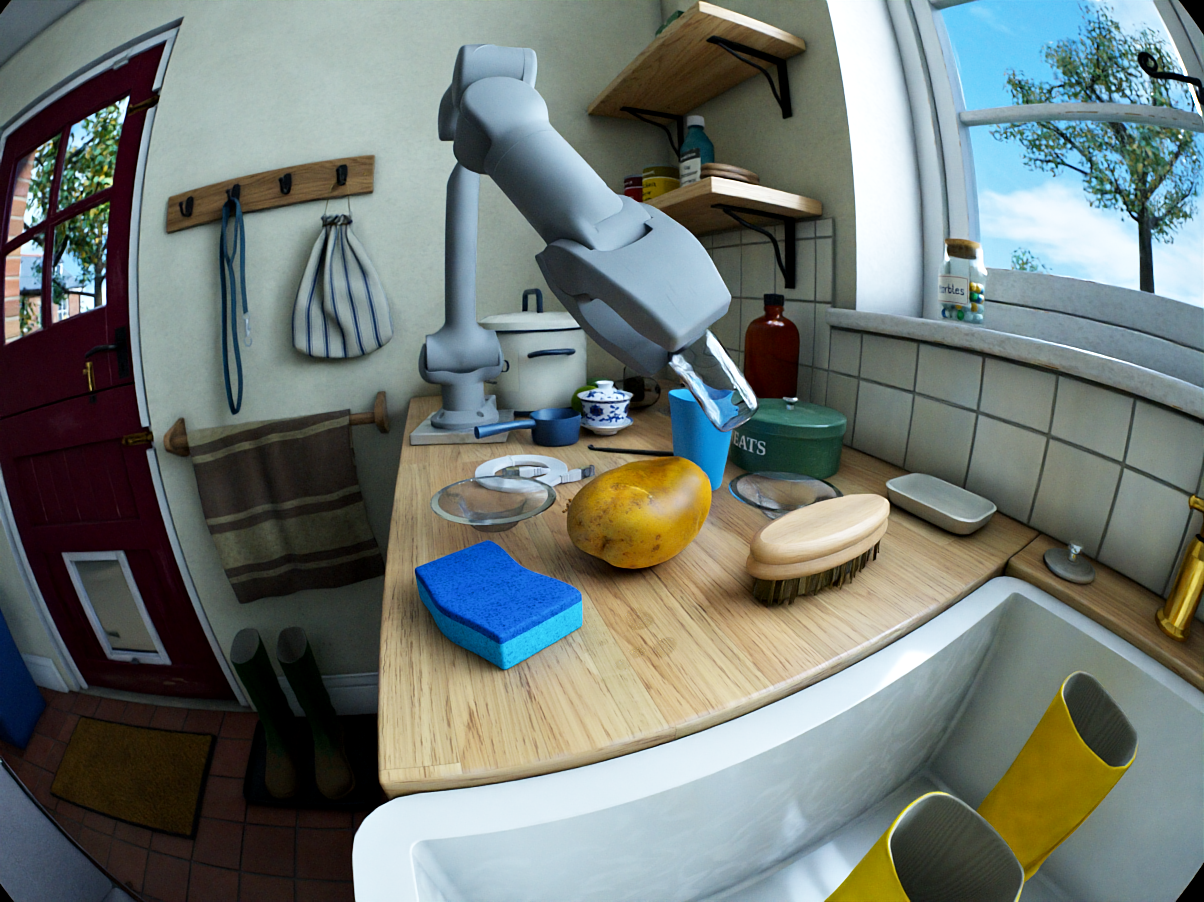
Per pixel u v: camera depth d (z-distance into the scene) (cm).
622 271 30.2
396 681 23.8
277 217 80.9
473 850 16.2
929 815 13.4
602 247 31.3
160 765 73.0
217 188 71.5
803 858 29.6
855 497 36.3
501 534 42.0
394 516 44.9
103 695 85.9
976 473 44.3
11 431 60.5
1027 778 15.2
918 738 30.2
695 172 75.0
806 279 69.3
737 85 73.9
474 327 68.4
